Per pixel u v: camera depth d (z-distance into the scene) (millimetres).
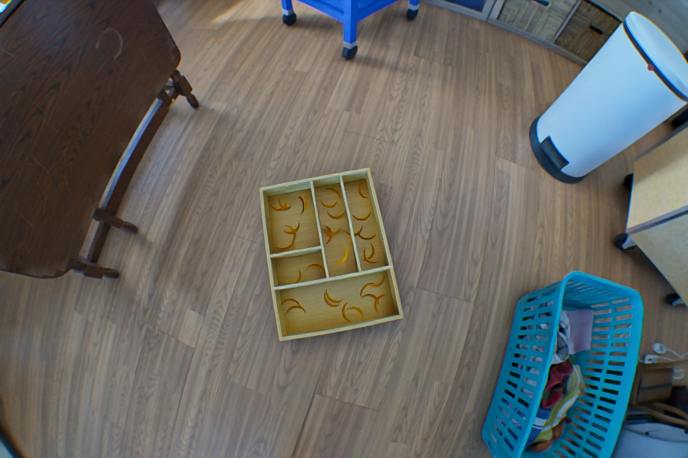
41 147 390
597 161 737
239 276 789
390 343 733
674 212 477
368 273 751
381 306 755
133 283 776
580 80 651
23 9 220
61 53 357
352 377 705
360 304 757
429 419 661
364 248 801
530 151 916
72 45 375
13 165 328
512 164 897
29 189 382
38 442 527
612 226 824
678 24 524
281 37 1090
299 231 816
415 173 884
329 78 1006
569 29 963
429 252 808
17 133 319
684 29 516
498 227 829
